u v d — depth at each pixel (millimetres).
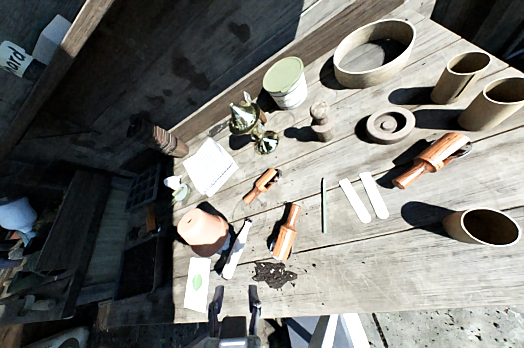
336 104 442
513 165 252
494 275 226
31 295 715
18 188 862
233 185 527
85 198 757
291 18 452
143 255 562
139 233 694
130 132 582
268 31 468
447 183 281
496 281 223
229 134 625
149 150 758
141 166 852
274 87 451
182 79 538
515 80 234
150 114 629
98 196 801
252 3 409
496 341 627
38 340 1754
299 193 406
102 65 461
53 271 638
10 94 480
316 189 389
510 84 241
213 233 387
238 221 466
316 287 321
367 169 350
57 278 711
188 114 663
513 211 237
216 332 165
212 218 404
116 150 760
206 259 473
